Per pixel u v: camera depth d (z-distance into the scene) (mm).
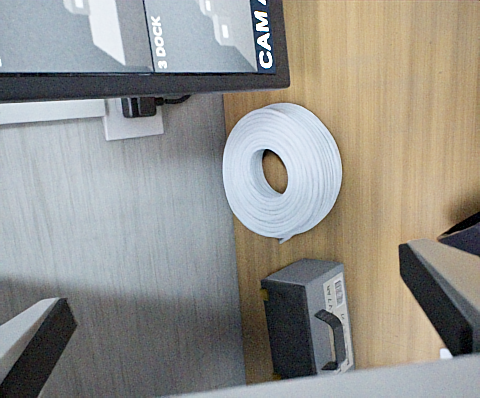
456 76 412
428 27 420
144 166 555
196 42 321
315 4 500
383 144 478
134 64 283
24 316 85
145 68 290
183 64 313
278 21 390
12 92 232
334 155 502
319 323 509
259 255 655
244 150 556
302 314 492
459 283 66
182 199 607
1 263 441
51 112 447
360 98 486
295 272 538
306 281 501
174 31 306
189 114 600
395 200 483
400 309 507
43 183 464
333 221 547
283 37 396
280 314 517
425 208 461
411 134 454
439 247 80
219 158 651
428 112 437
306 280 504
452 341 65
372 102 477
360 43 472
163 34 299
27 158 449
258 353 706
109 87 272
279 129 505
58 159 473
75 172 489
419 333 497
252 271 674
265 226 555
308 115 518
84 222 503
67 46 251
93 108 480
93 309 523
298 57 531
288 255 613
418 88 439
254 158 562
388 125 470
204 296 658
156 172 570
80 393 522
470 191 426
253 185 569
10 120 419
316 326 505
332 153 503
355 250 533
